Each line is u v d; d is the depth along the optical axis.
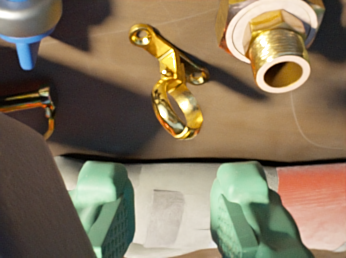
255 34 0.266
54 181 0.061
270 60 0.254
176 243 0.424
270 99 0.351
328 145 0.395
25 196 0.051
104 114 0.350
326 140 0.390
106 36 0.300
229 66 0.325
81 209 0.182
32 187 0.054
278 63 0.279
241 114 0.360
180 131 0.278
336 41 0.316
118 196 0.186
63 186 0.063
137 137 0.370
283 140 0.386
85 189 0.184
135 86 0.332
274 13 0.267
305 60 0.256
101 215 0.177
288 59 0.254
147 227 0.406
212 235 0.198
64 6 0.282
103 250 0.165
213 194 0.191
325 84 0.344
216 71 0.327
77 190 0.185
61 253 0.052
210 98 0.346
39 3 0.244
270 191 0.190
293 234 0.171
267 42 0.260
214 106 0.352
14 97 0.315
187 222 0.398
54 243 0.052
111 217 0.176
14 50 0.302
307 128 0.377
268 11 0.269
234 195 0.183
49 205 0.056
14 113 0.342
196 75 0.329
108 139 0.370
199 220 0.396
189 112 0.301
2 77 0.317
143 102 0.344
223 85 0.337
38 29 0.249
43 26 0.250
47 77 0.320
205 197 0.379
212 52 0.315
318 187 0.387
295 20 0.271
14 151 0.054
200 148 0.386
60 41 0.300
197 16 0.294
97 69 0.318
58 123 0.353
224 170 0.189
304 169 0.389
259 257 0.162
